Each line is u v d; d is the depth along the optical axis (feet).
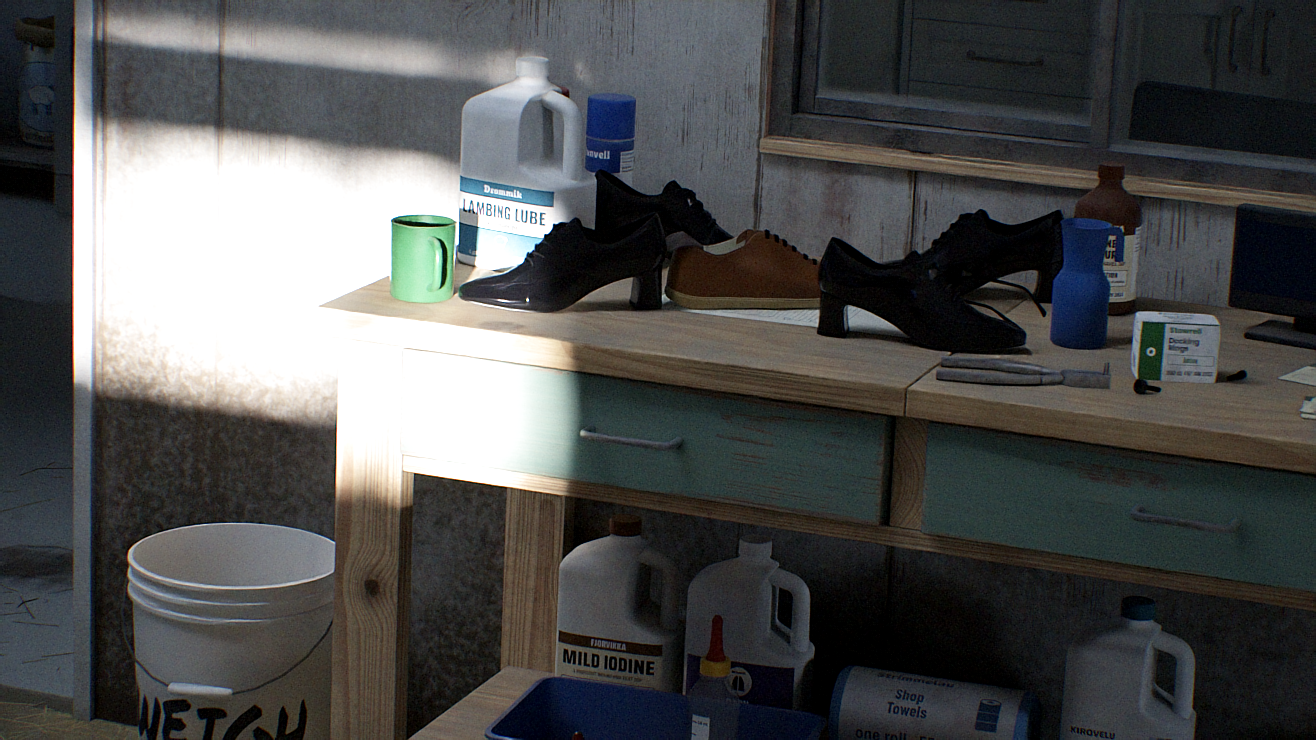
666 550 15.153
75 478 16.161
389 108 15.180
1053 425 12.215
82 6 15.589
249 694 14.904
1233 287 13.500
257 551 15.690
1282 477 11.988
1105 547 12.285
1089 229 12.988
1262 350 13.227
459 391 13.108
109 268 15.892
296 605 14.887
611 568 14.586
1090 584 14.456
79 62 15.659
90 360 15.987
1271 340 13.350
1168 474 12.138
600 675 14.696
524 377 12.993
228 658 14.839
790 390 12.559
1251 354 13.153
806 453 12.633
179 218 15.697
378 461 13.373
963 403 12.322
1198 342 12.616
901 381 12.474
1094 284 13.046
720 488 12.793
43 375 22.887
